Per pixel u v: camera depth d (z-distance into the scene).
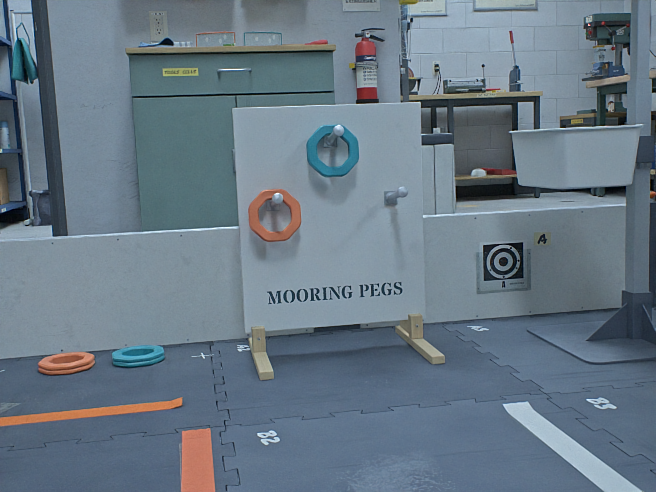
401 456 1.216
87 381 1.688
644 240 1.806
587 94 6.790
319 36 3.254
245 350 1.890
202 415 1.441
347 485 1.121
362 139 1.804
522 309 2.147
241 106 2.954
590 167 1.654
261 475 1.168
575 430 1.296
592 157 1.650
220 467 1.203
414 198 1.844
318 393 1.540
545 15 6.636
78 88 3.110
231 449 1.273
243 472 1.181
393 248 1.850
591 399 1.444
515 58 6.270
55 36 3.072
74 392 1.614
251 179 1.770
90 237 1.918
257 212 1.741
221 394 1.559
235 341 1.981
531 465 1.166
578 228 2.147
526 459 1.188
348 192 1.814
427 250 2.077
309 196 1.799
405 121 1.817
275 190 1.750
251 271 1.796
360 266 1.841
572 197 6.214
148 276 1.955
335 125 1.757
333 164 1.799
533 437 1.273
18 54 5.574
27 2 5.901
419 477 1.138
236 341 1.981
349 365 1.726
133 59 2.864
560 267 2.152
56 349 1.937
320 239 1.816
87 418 1.452
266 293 1.808
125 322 1.959
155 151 2.918
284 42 3.232
